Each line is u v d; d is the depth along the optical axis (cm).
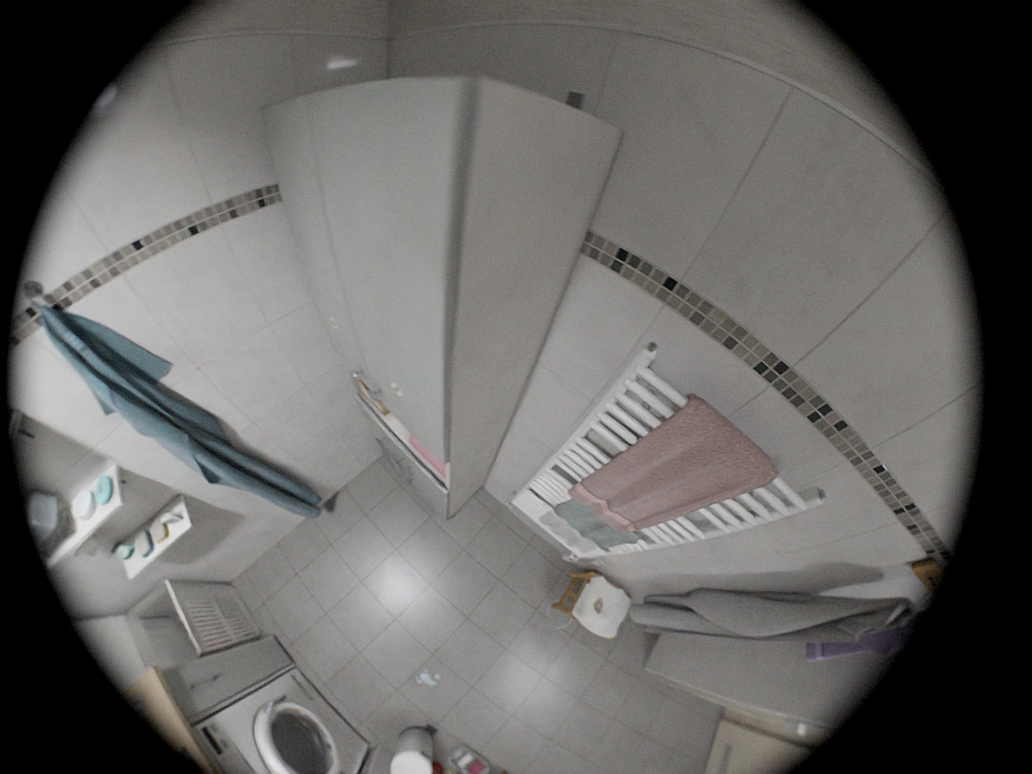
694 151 26.4
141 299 33.6
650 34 18.8
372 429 130.9
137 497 46.8
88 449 30.4
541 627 129.1
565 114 20.3
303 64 31.1
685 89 21.6
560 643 123.6
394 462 113.9
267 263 57.0
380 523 153.3
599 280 49.7
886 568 24.3
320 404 106.2
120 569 42.9
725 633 59.9
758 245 27.7
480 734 85.5
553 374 73.9
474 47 32.3
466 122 14.8
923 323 13.6
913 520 19.0
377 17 32.3
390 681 97.9
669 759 71.4
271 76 28.7
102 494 31.0
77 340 22.0
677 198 32.1
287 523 130.0
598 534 88.0
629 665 115.2
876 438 23.5
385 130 18.0
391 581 133.6
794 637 37.8
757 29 11.4
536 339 62.2
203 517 75.1
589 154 28.4
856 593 31.5
